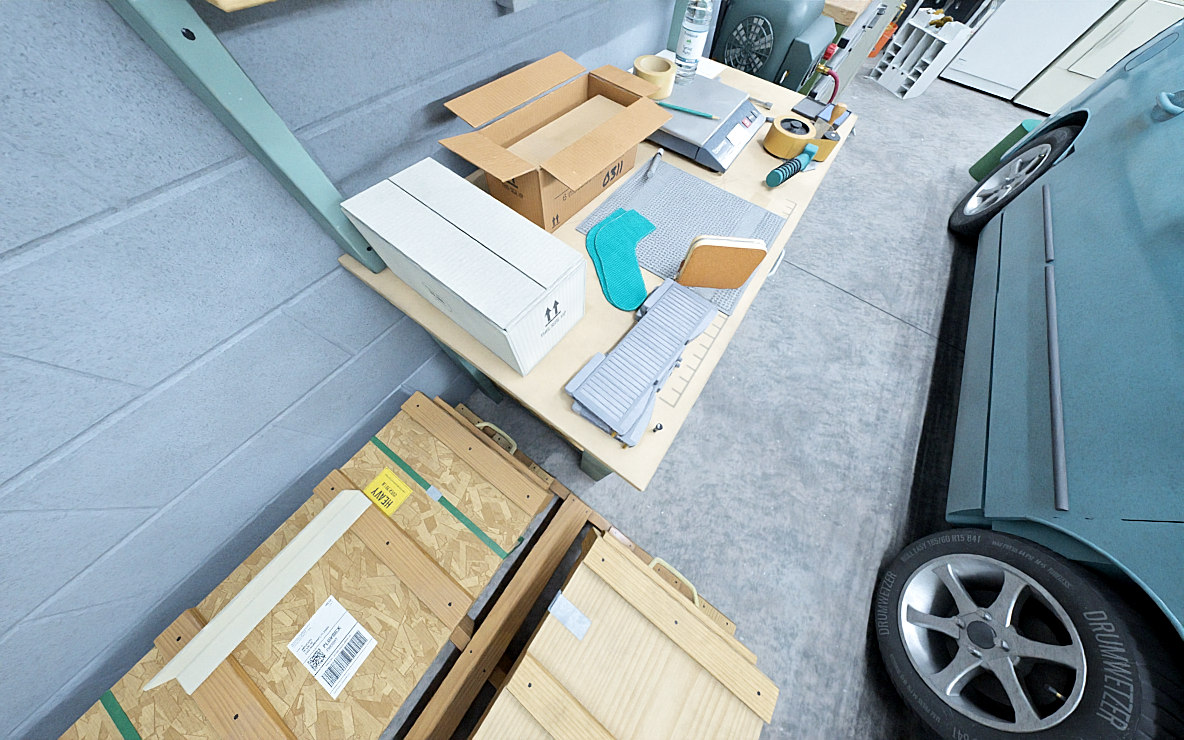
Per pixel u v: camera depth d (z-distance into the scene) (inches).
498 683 33.09
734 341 60.05
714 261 19.40
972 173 93.04
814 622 40.81
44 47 10.57
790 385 56.57
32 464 15.59
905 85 112.84
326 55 16.14
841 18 43.83
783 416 53.71
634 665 25.41
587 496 45.71
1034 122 83.77
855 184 87.05
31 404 14.50
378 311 27.39
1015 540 32.84
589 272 21.90
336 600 25.91
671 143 28.21
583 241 23.24
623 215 24.28
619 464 16.13
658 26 37.90
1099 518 28.18
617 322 20.15
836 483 49.18
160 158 13.70
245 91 11.74
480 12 20.97
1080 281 41.89
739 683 24.83
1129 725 21.78
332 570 26.79
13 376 13.68
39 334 13.63
